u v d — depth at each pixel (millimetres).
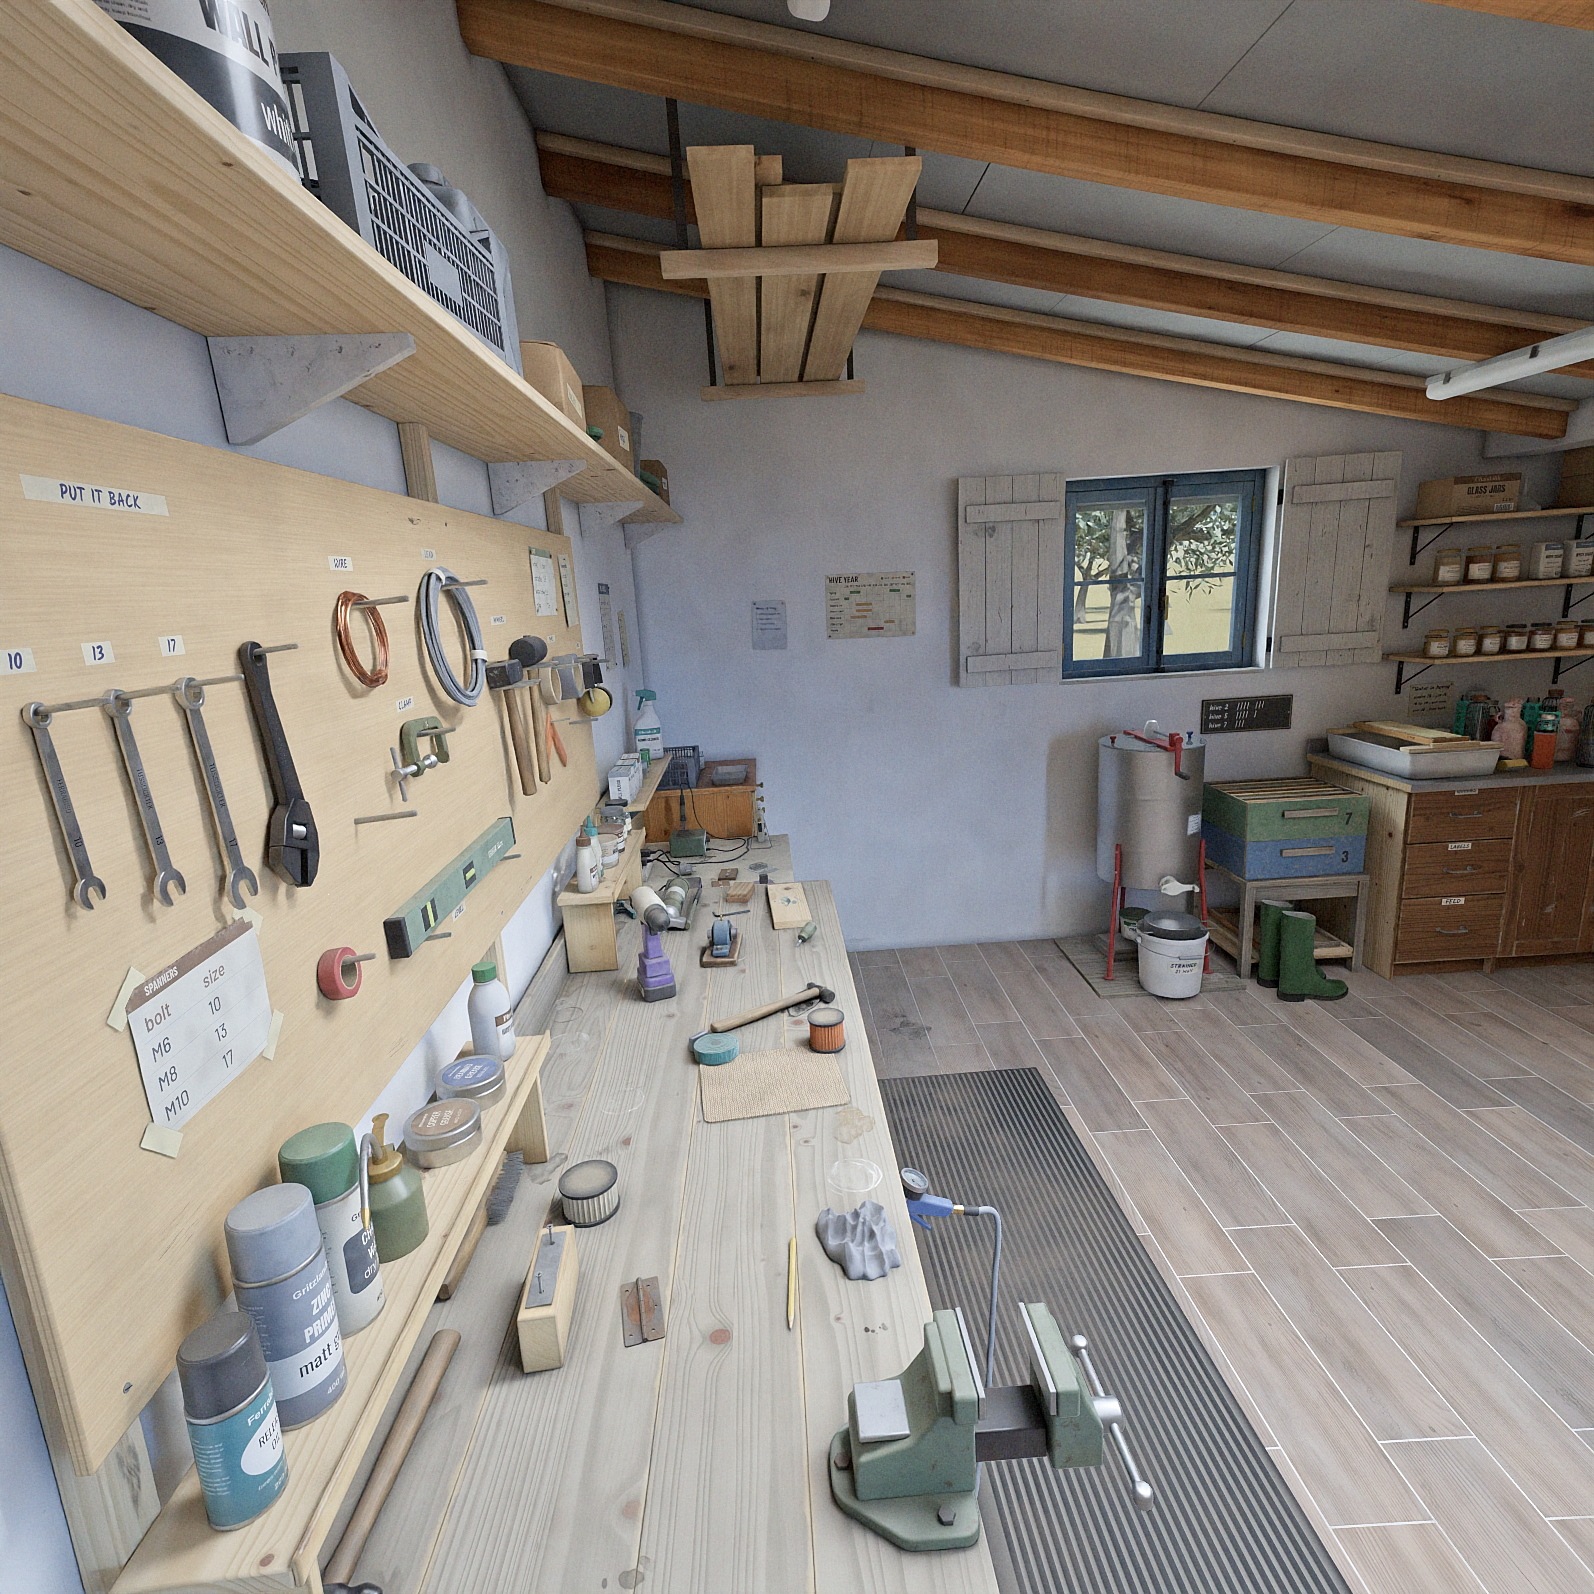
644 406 3759
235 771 843
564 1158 1440
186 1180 747
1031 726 4159
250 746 870
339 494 1091
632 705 3631
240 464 888
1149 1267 2339
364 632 1131
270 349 929
